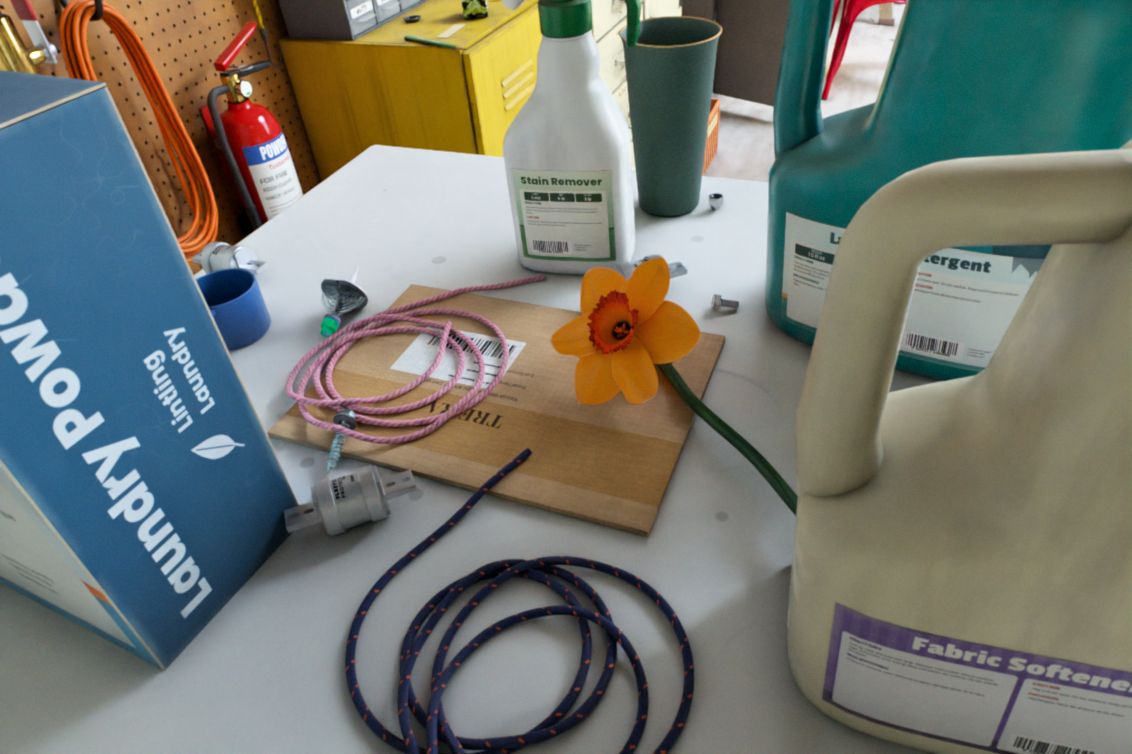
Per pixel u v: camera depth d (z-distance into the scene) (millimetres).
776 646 328
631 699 315
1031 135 352
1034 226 190
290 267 615
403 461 427
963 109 360
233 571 367
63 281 263
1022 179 188
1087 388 193
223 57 1355
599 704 315
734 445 403
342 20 1499
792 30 417
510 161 528
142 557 318
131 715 327
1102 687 238
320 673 336
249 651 347
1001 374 244
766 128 3145
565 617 347
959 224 195
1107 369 186
